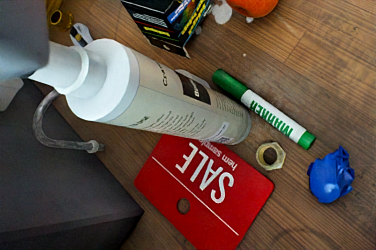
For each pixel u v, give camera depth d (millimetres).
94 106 183
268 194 343
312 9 372
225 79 375
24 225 274
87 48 196
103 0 515
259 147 345
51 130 443
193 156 388
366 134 321
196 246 362
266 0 349
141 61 199
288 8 384
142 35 466
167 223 386
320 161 312
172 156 399
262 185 348
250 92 364
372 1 347
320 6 369
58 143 381
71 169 390
